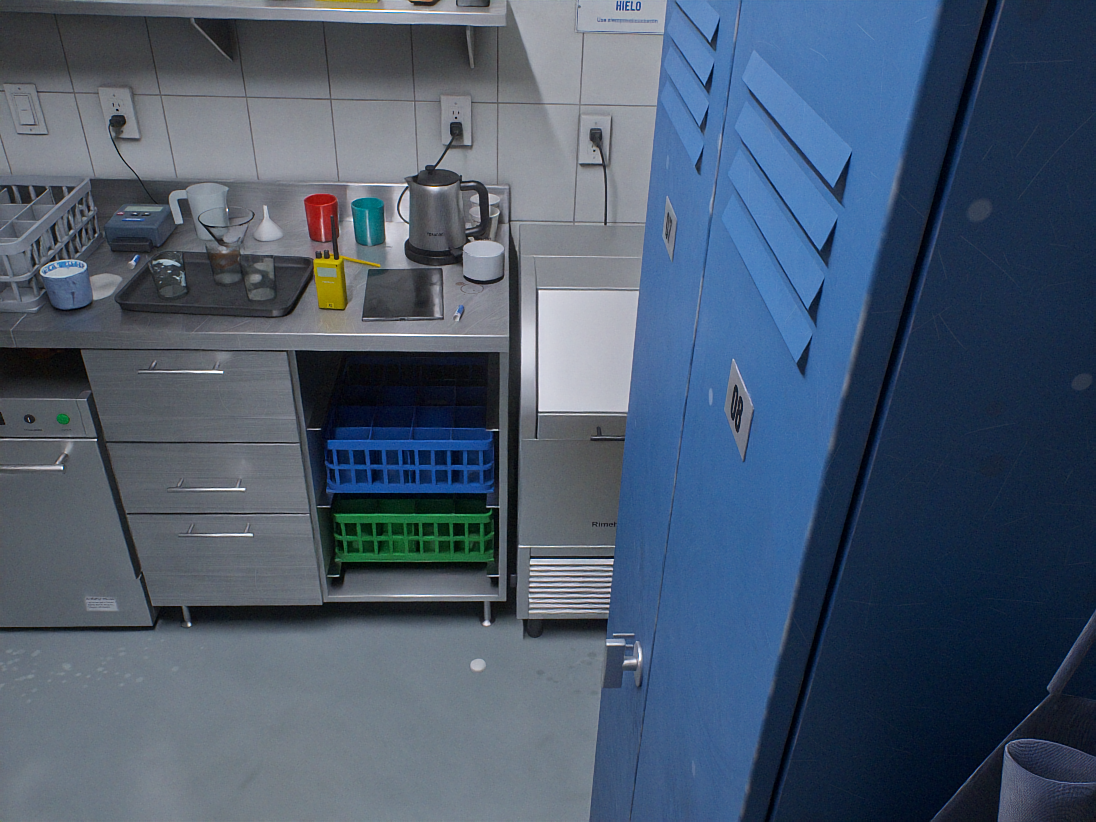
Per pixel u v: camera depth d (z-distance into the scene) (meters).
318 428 2.052
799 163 0.474
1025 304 0.386
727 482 0.620
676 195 0.812
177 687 2.243
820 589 0.477
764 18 0.540
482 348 1.906
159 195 2.324
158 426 2.000
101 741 2.111
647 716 0.955
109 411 1.975
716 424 0.653
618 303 2.033
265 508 2.133
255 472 2.075
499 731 2.162
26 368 2.075
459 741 2.136
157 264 2.103
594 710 2.220
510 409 2.734
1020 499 0.444
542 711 2.213
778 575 0.505
